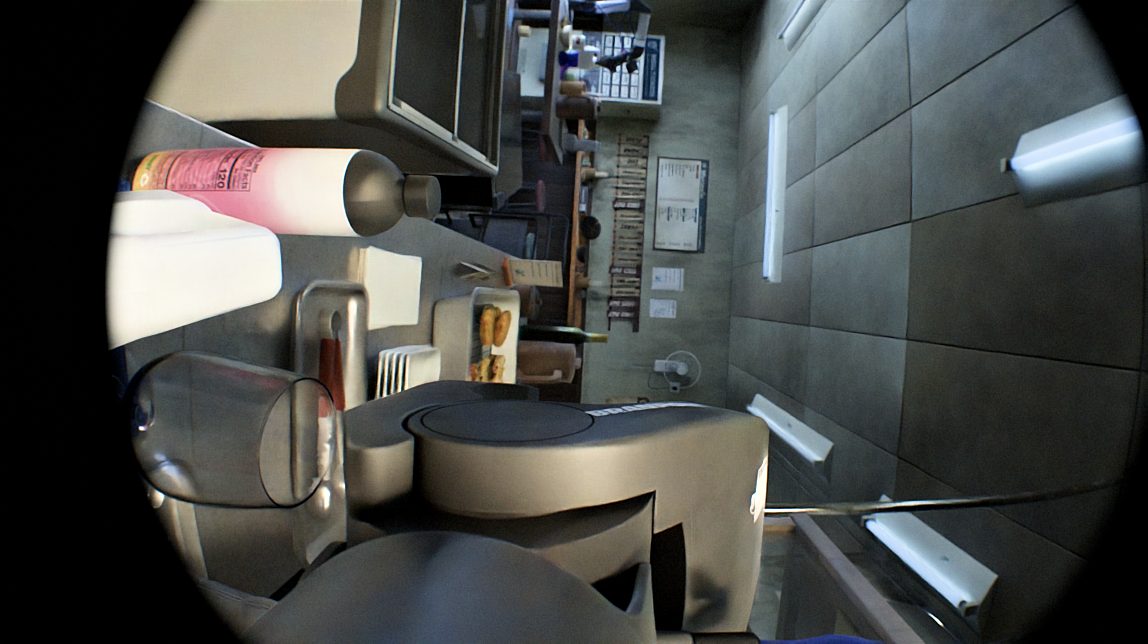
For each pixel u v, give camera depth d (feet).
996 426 3.991
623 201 14.133
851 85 7.196
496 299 3.758
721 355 14.340
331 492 1.484
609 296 14.199
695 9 13.487
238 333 1.176
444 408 0.345
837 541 6.795
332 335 1.559
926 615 1.563
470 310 2.565
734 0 12.896
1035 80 3.606
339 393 1.615
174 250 0.361
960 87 4.649
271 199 0.794
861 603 1.512
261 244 0.480
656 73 13.082
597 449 0.281
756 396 11.205
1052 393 3.397
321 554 0.247
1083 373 3.109
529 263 4.266
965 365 4.489
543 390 14.064
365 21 2.087
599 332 14.170
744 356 12.569
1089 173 3.025
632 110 13.643
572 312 13.127
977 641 3.706
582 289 14.107
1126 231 2.755
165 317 0.352
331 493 1.483
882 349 6.077
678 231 14.279
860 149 6.894
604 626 0.190
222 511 1.085
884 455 5.820
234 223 0.499
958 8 4.590
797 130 9.528
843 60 7.471
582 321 14.087
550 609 0.176
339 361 1.603
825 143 8.153
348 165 0.810
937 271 5.030
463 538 0.205
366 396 1.927
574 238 13.056
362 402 1.778
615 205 14.113
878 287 6.269
